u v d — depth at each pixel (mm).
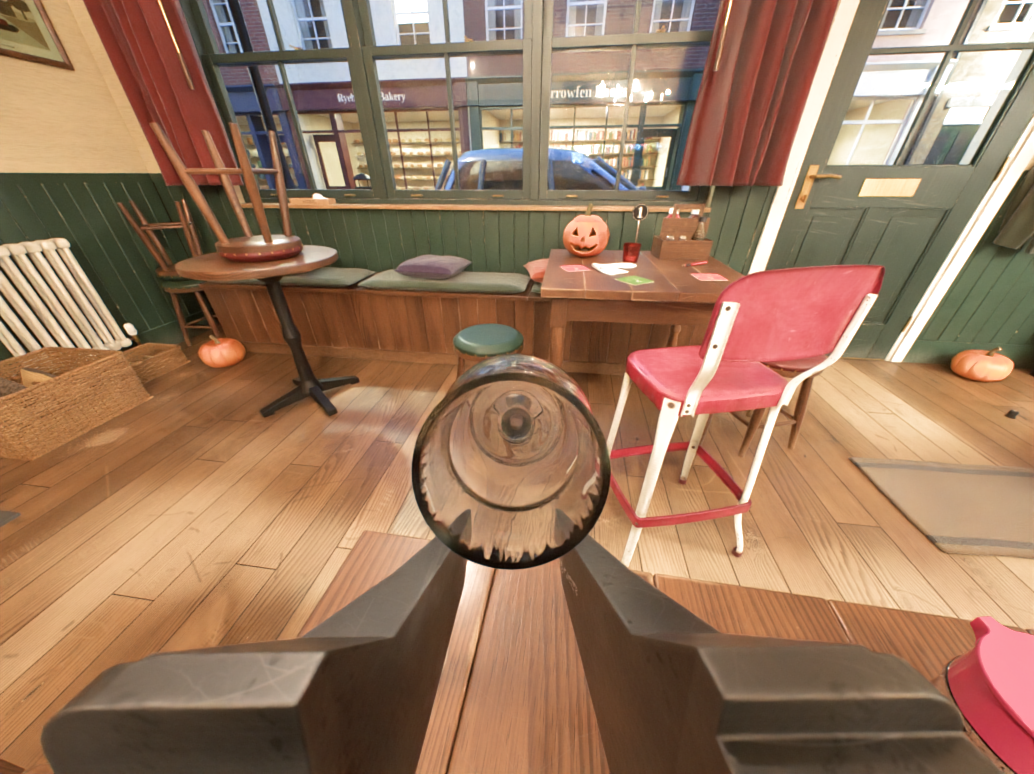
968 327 2143
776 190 1909
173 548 1157
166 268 2254
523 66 1869
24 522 1245
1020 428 1694
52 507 1301
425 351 2258
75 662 886
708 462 1218
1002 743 146
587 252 1478
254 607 998
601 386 2038
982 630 171
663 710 53
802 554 1134
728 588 303
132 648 912
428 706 81
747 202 1965
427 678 80
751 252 2091
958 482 1390
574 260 1467
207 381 2097
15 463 1501
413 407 1858
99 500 1329
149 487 1384
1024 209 1755
